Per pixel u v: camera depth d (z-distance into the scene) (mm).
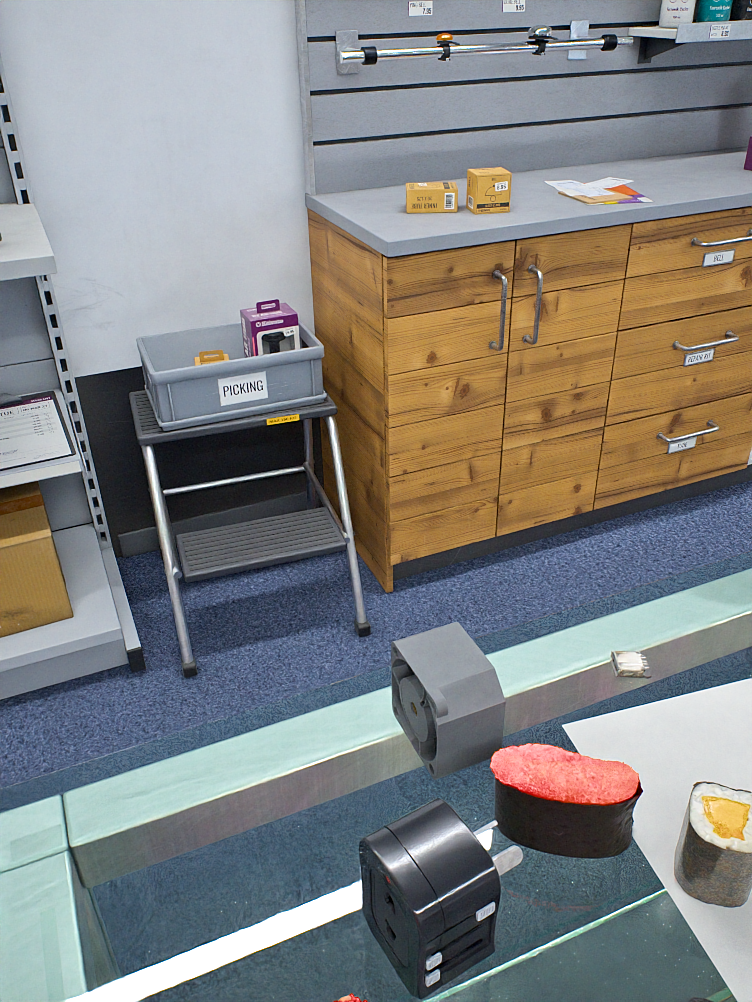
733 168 2057
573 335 1851
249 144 1817
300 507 2318
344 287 1821
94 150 1703
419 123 1909
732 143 2282
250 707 1721
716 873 292
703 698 387
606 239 1763
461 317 1713
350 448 2033
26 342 1798
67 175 1705
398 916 265
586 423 1994
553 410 1933
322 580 2079
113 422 1996
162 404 1694
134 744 1643
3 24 1544
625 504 2278
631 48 2029
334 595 2028
